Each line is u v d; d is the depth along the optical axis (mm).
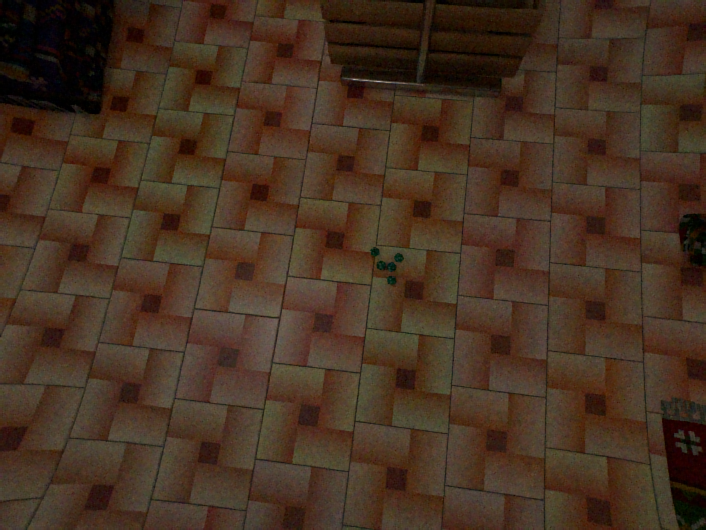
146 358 939
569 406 887
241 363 930
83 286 981
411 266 965
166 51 1116
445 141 1032
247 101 1075
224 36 1120
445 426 886
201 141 1054
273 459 883
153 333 951
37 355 950
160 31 1129
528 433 878
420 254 971
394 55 1030
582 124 1029
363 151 1034
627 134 1018
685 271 941
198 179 1032
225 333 946
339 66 1089
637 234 964
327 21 976
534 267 955
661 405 880
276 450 887
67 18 1006
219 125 1063
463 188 1003
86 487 886
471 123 1043
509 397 894
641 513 842
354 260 973
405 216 993
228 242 993
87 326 960
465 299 944
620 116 1029
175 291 971
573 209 982
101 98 1090
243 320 951
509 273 954
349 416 897
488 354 915
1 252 1006
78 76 1031
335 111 1061
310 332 939
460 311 938
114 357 942
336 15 933
